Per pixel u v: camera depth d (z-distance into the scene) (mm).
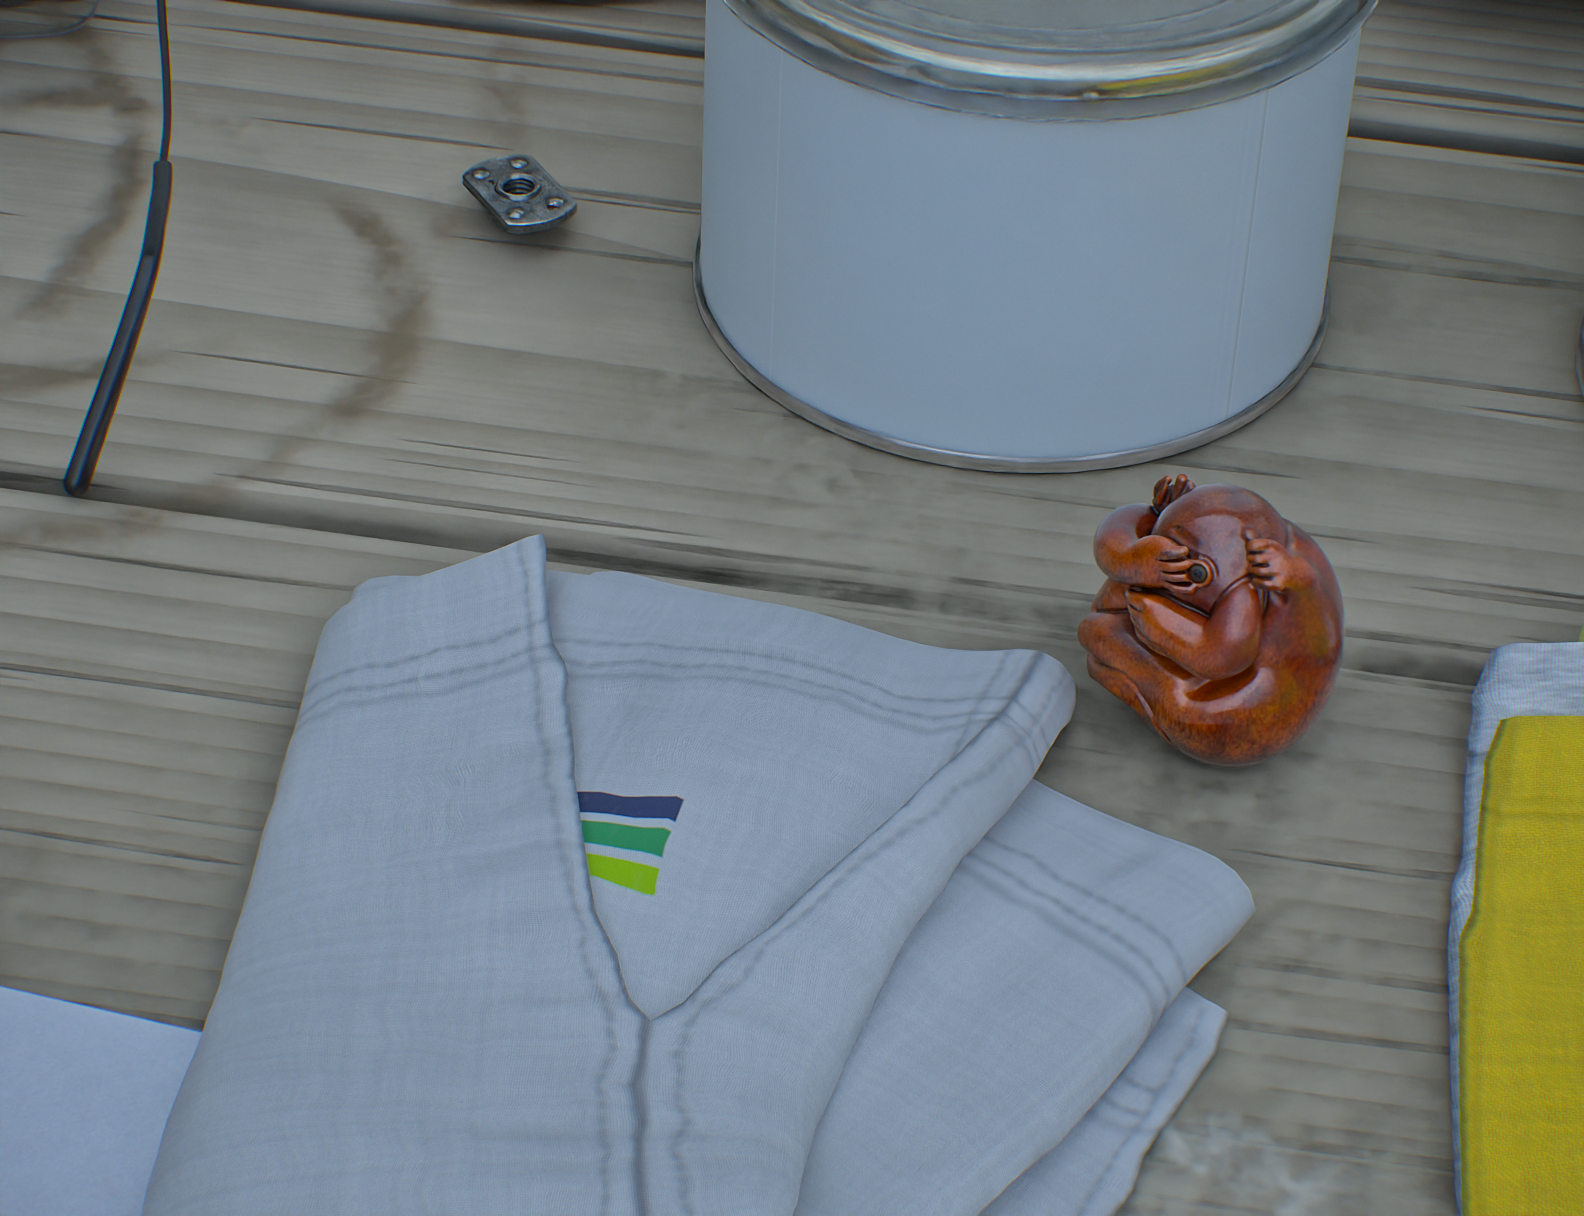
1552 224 679
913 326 609
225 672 581
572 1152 480
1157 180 591
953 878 539
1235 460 627
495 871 523
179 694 577
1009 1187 506
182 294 651
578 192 677
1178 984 528
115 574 597
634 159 685
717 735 545
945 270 601
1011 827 550
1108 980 524
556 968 510
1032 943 530
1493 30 726
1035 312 603
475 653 562
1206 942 533
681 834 530
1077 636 574
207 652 585
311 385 634
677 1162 477
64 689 577
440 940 514
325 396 632
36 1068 520
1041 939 530
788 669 562
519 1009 505
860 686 562
